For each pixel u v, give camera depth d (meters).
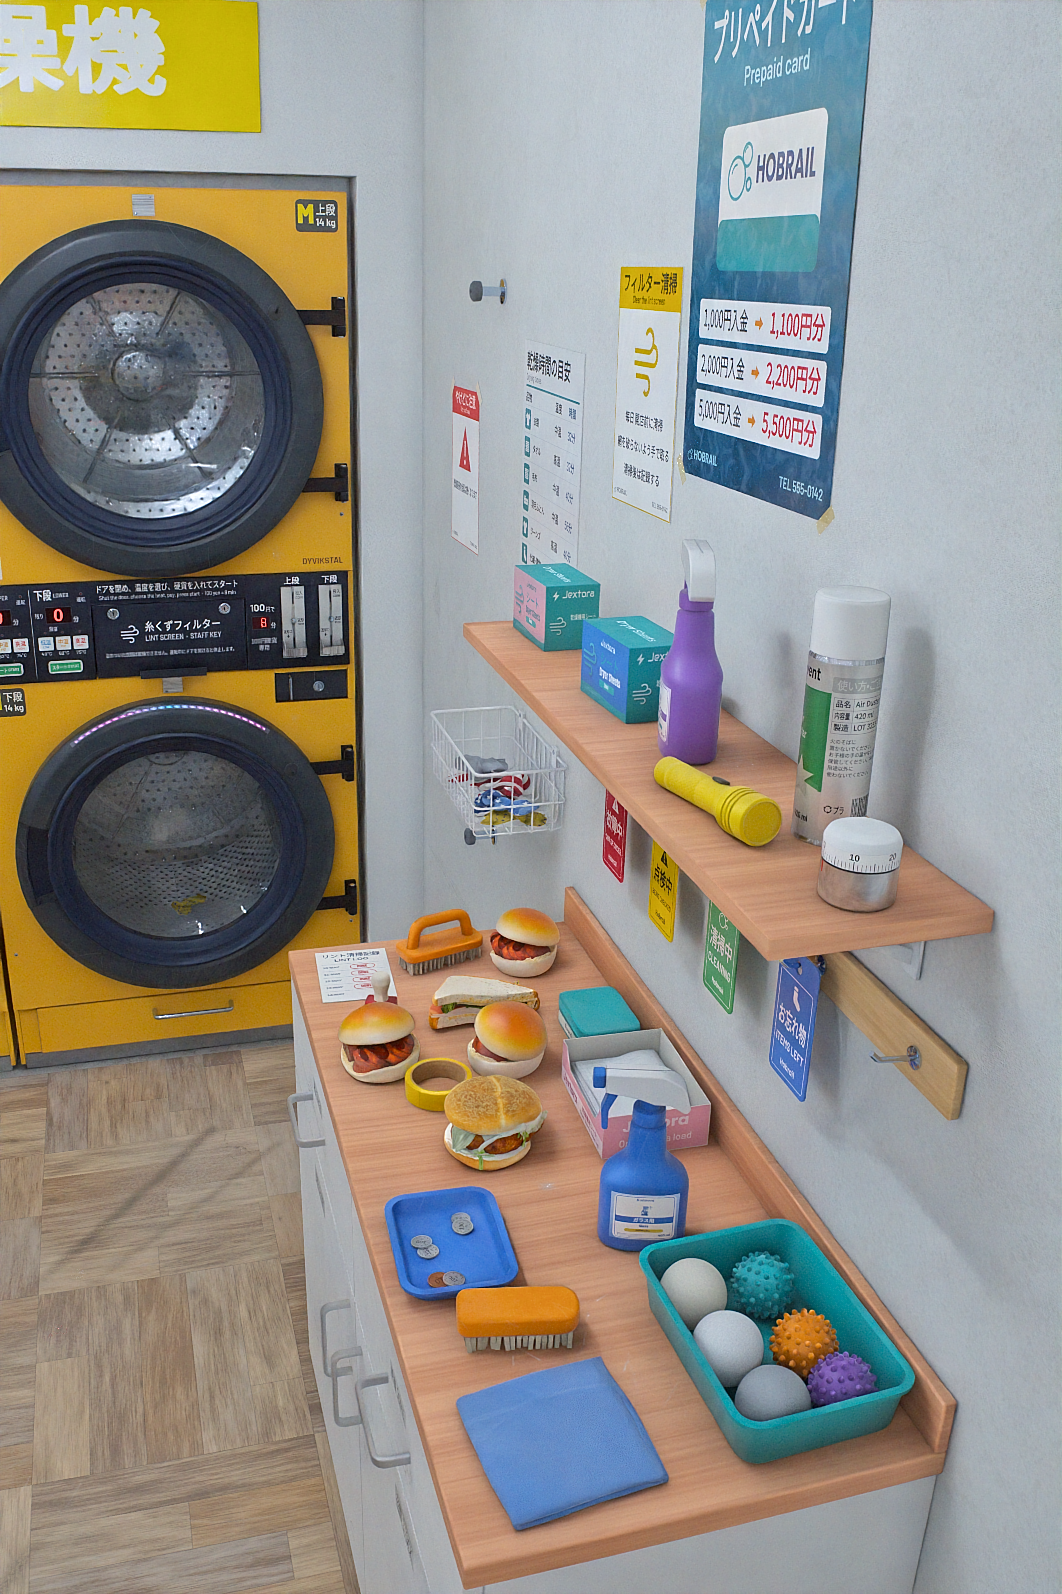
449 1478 1.179
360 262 2.810
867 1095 1.318
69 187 2.615
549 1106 1.713
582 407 1.948
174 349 3.450
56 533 2.782
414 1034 1.863
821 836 1.200
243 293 2.719
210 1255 2.681
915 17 1.088
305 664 3.080
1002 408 1.031
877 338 1.191
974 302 1.052
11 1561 2.019
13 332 2.628
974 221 1.041
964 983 1.144
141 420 3.489
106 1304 2.544
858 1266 1.360
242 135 2.662
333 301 2.816
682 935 1.749
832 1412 1.183
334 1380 1.631
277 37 2.616
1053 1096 1.038
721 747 1.439
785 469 1.375
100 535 2.804
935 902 1.102
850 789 1.182
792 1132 1.484
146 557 2.849
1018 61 0.971
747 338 1.431
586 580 1.774
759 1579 1.218
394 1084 1.750
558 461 2.073
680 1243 1.387
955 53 1.042
